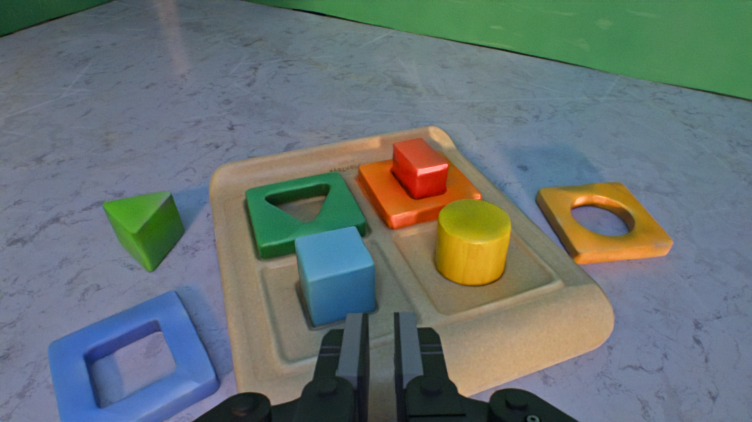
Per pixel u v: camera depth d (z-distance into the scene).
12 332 0.228
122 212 0.251
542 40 0.486
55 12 0.581
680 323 0.236
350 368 0.120
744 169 0.341
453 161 0.326
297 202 0.292
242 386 0.187
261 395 0.108
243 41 0.523
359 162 0.323
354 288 0.208
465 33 0.520
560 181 0.327
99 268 0.261
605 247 0.263
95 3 0.618
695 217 0.299
